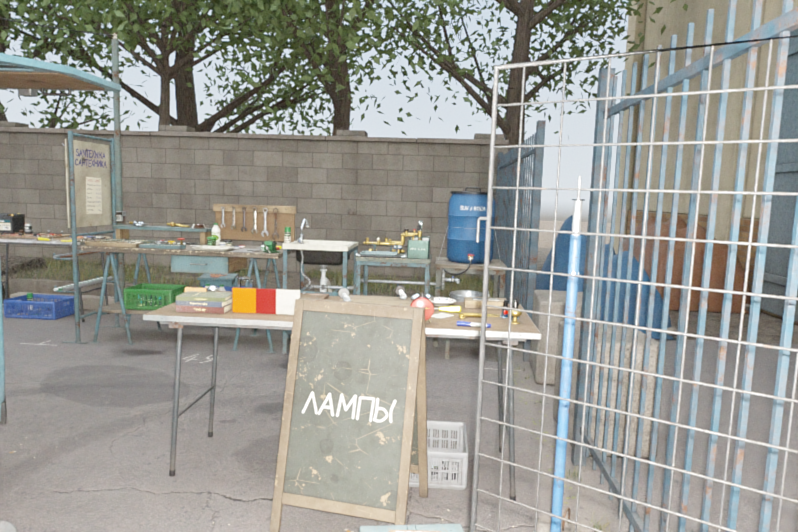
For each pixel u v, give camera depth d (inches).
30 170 312.05
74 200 176.35
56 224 314.63
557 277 243.07
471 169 295.24
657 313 212.10
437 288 186.09
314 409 84.29
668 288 69.86
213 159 304.17
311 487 82.85
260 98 450.77
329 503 81.67
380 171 298.67
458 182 296.48
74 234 177.34
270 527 83.16
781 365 45.81
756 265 50.02
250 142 301.71
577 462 108.59
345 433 82.76
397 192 299.32
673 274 270.62
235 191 305.37
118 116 216.94
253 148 301.97
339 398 83.65
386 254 174.44
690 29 66.22
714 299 268.42
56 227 314.83
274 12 329.40
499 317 99.41
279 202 304.38
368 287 270.07
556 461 62.26
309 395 84.75
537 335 88.42
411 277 304.10
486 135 292.77
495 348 190.88
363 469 81.48
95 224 189.66
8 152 311.74
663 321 70.37
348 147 298.38
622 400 110.57
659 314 211.95
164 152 305.61
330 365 84.63
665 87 72.21
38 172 311.86
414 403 80.80
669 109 72.08
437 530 65.56
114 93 215.52
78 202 180.37
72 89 129.09
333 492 82.02
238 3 293.48
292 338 86.25
